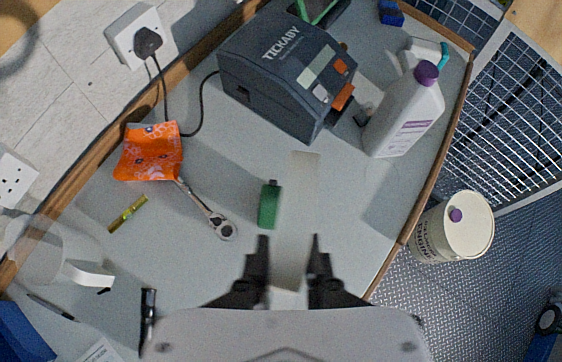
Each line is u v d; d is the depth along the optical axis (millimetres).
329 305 114
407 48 586
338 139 552
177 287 452
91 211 514
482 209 957
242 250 475
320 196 507
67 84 407
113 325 421
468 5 2017
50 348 390
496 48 593
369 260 453
